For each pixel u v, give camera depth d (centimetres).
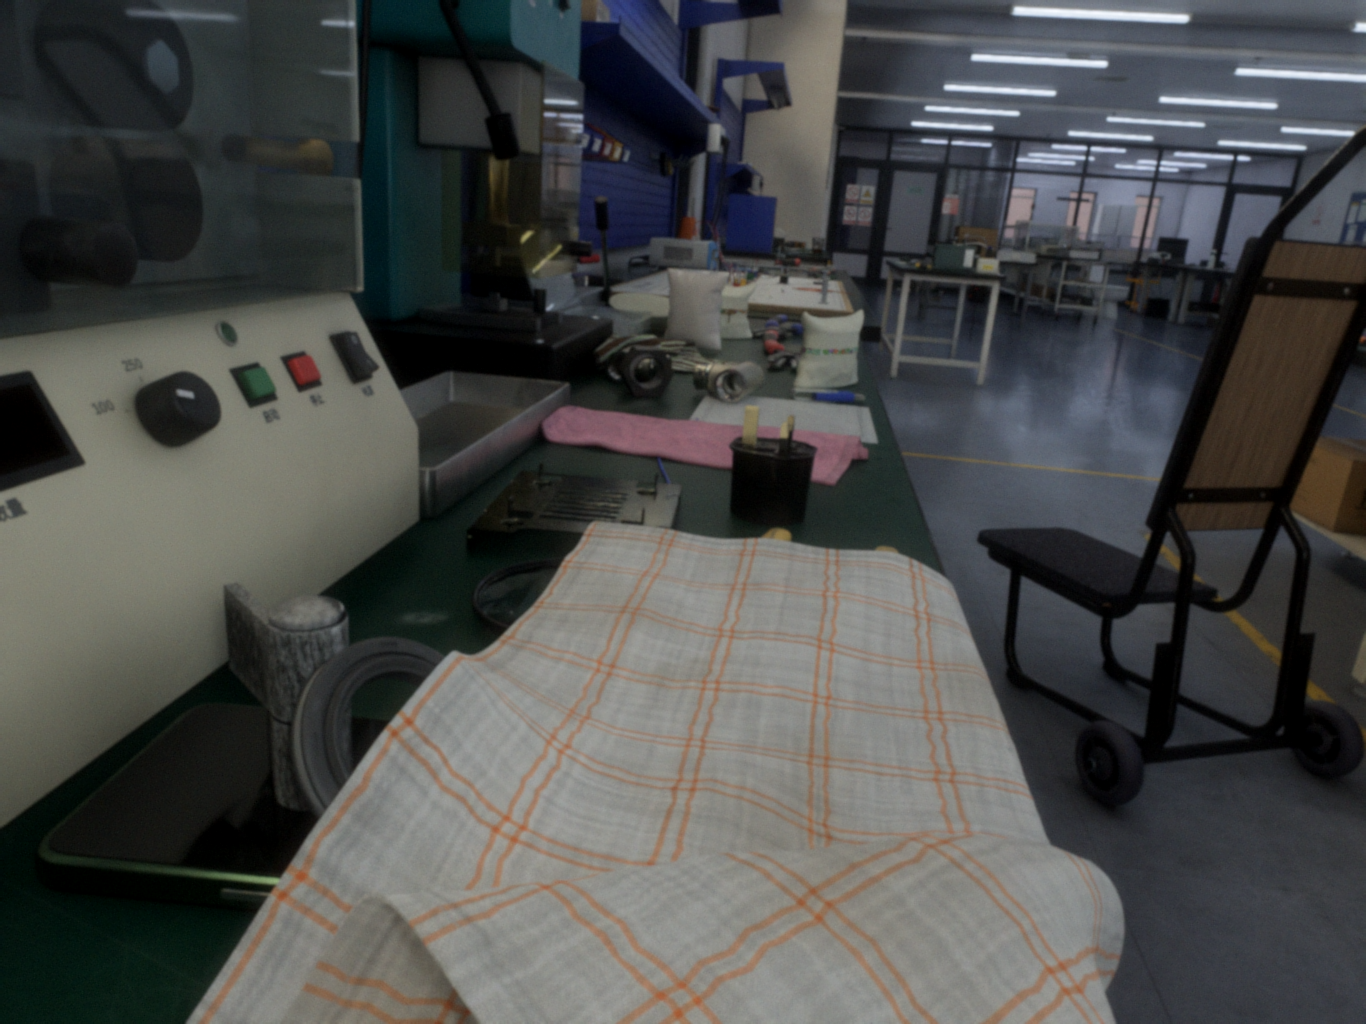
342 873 21.2
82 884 22.8
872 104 1339.0
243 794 25.5
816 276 323.8
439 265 100.7
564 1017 17.9
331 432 39.8
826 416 88.7
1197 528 179.3
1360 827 170.9
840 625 40.4
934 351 822.2
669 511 52.5
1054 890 23.5
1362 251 160.6
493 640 38.5
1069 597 197.4
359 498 41.5
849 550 48.1
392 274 90.5
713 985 18.9
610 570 43.4
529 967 18.7
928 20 787.2
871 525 57.2
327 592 41.9
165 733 28.0
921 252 1692.5
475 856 23.0
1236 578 298.6
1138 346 996.0
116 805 24.7
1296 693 181.3
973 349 858.6
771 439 58.4
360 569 44.7
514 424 64.8
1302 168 1561.9
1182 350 988.9
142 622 28.2
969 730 33.8
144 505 28.9
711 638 38.9
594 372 103.6
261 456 34.9
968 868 22.9
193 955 21.8
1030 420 537.3
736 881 21.5
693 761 29.8
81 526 26.5
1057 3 699.9
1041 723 199.4
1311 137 1339.2
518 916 19.7
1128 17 704.9
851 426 85.0
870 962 20.1
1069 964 21.9
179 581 29.7
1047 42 820.4
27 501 25.2
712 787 27.5
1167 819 168.9
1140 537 333.7
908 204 1672.6
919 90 1175.3
